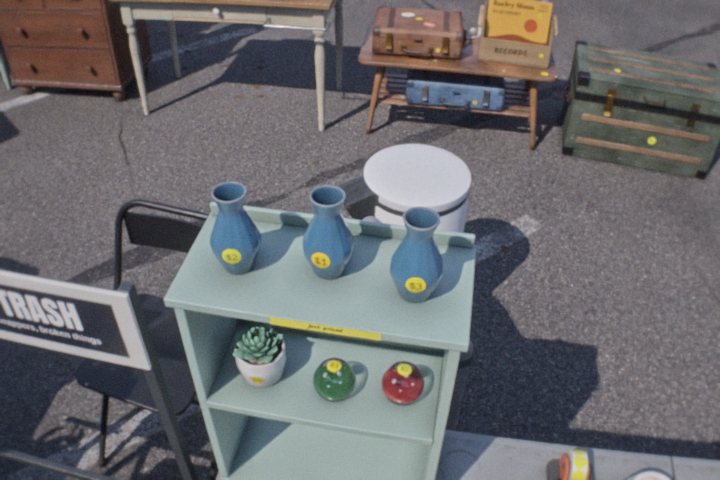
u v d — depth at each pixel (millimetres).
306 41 4497
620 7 5188
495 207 3075
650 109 3123
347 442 1275
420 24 3251
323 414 1023
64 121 3699
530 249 2849
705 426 2127
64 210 3052
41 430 2117
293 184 3207
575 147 3381
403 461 1241
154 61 4287
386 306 874
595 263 2779
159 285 2671
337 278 914
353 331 846
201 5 3219
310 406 1034
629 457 1249
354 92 3923
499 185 3209
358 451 1259
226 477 1210
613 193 3170
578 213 3045
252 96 3888
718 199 3144
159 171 3295
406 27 3218
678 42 4675
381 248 962
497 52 3219
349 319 856
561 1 5225
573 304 2594
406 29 3204
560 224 2982
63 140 3538
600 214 3040
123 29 3679
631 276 2716
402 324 850
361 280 912
